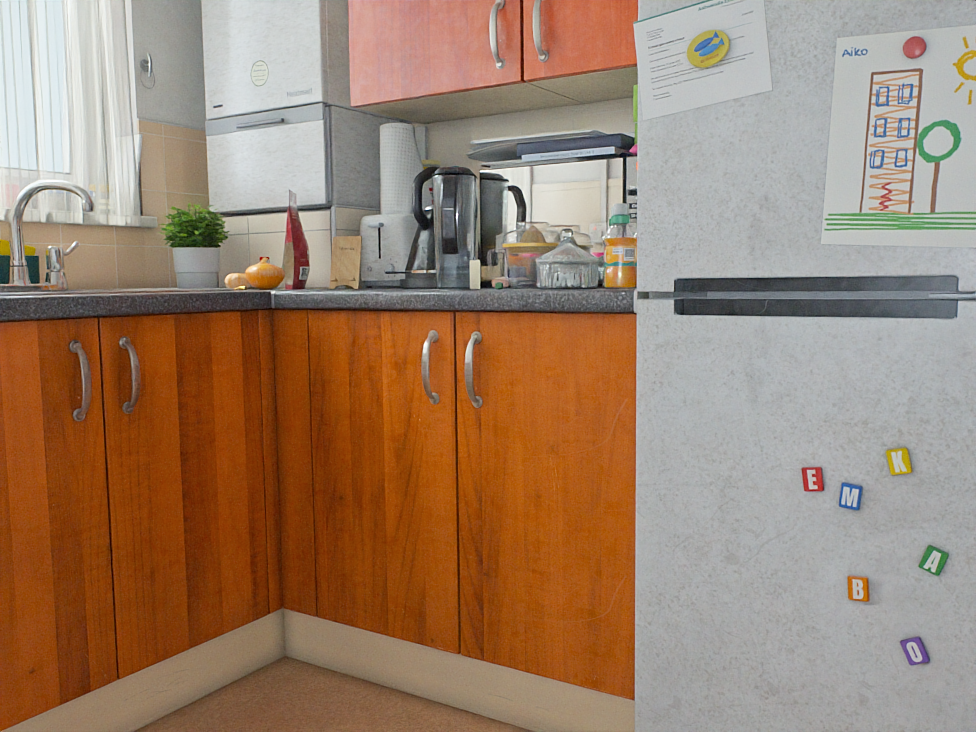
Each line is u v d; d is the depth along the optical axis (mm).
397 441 1875
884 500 1306
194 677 1971
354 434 1939
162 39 2434
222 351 1923
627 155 1775
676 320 1453
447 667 1934
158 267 2446
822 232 1318
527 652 1746
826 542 1356
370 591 1955
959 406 1242
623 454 1597
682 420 1463
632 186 1732
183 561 1859
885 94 1256
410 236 2197
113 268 2329
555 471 1675
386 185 2245
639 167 1464
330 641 2118
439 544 1840
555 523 1686
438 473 1825
